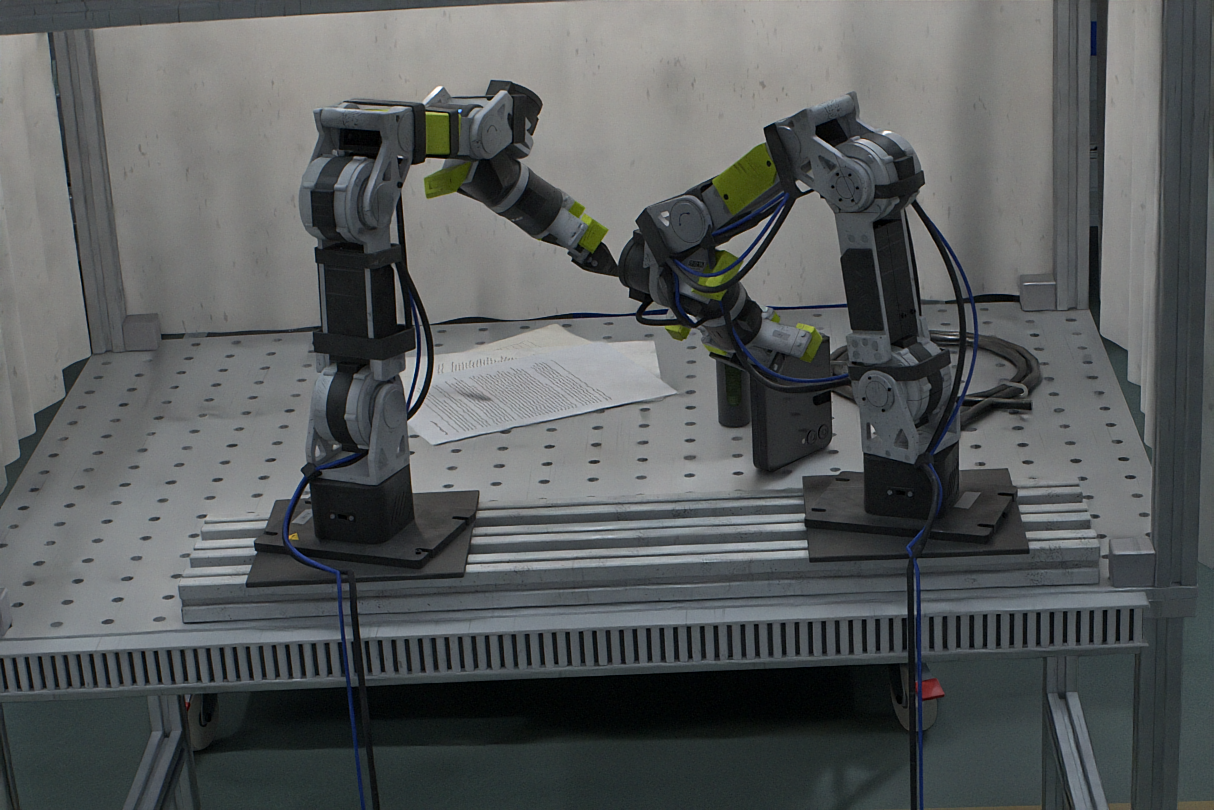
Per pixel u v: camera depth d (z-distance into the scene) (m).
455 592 2.617
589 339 3.307
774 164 2.564
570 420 3.064
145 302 3.357
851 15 3.243
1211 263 2.536
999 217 3.384
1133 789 2.776
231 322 3.370
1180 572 2.638
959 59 3.275
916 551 2.572
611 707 4.075
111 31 3.192
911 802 2.665
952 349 3.247
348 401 2.578
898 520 2.648
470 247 3.354
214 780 3.895
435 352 3.281
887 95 3.305
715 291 2.607
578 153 3.309
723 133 3.303
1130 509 2.807
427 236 3.325
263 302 3.359
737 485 2.883
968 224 3.376
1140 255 3.058
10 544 2.794
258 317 3.370
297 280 3.350
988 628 2.613
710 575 2.619
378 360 2.576
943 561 2.624
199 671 2.589
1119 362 5.360
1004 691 4.097
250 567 2.621
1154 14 2.833
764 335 2.784
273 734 4.019
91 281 3.276
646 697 4.102
